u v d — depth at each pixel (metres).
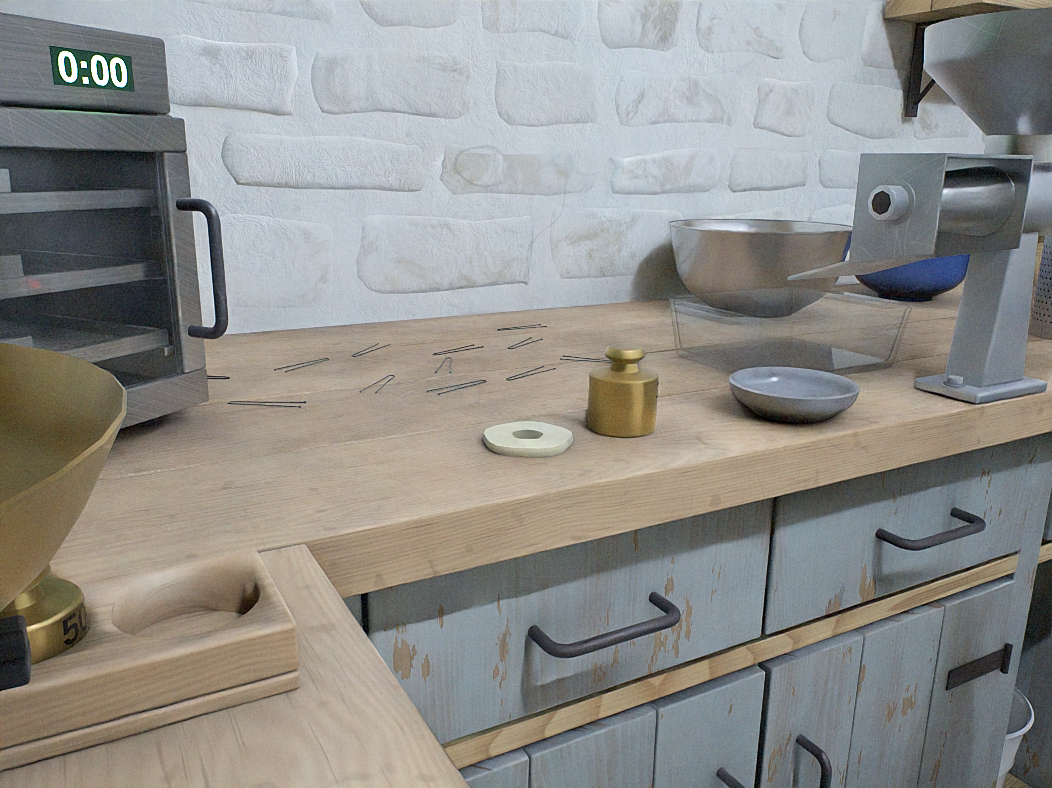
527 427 0.614
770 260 1.020
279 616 0.315
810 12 1.264
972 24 0.643
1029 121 0.666
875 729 0.798
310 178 0.970
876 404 0.707
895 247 0.649
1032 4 1.239
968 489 0.779
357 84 0.971
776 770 0.738
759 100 1.260
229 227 0.942
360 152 0.990
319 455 0.569
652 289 1.249
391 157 1.009
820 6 1.269
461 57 1.025
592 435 0.618
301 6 0.922
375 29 0.969
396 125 1.008
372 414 0.664
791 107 1.286
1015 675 0.914
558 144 1.118
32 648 0.283
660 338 0.963
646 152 1.186
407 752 0.285
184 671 0.294
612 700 0.629
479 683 0.559
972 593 0.832
